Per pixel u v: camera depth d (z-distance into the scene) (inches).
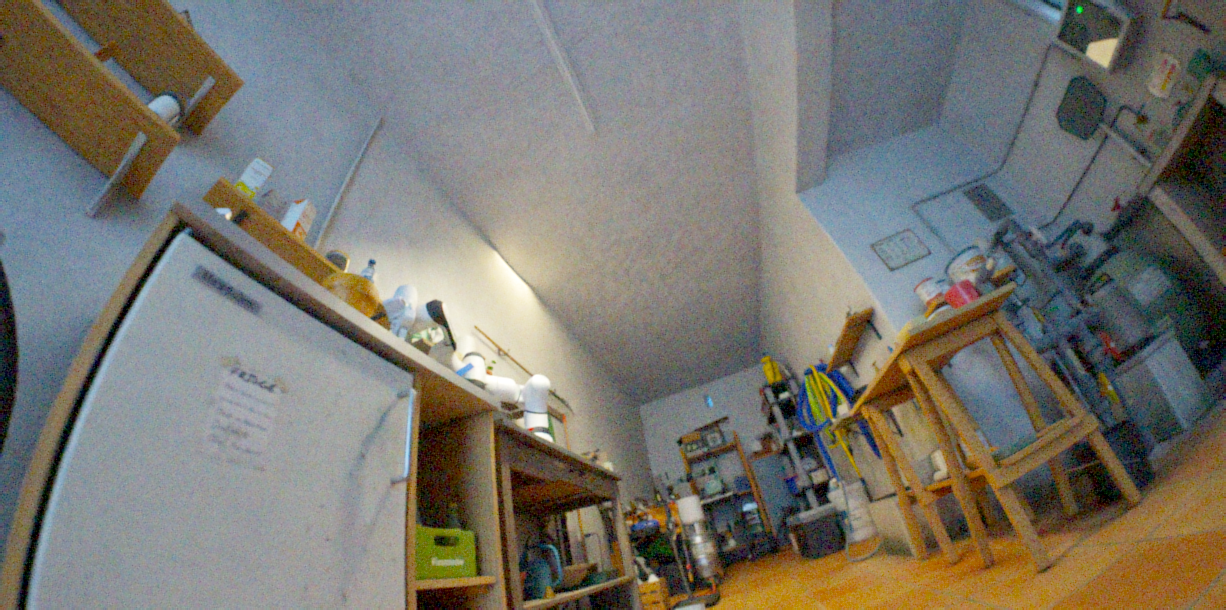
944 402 34.83
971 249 57.71
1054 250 58.00
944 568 37.78
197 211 16.49
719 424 232.30
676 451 234.22
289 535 17.00
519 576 37.05
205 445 14.49
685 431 238.48
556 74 81.47
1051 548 23.56
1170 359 24.54
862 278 76.25
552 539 63.89
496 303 109.46
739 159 109.84
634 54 80.26
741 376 242.20
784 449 162.46
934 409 38.37
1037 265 58.88
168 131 23.06
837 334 100.46
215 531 13.31
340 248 57.30
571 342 163.35
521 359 112.31
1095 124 40.42
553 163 101.38
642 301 161.95
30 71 12.03
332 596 17.63
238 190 32.75
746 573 119.86
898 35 65.64
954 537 48.12
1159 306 29.35
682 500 135.50
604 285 148.74
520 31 71.95
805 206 91.71
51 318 16.92
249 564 14.17
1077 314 41.03
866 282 75.42
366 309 31.34
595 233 125.78
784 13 58.60
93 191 21.73
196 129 33.70
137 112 20.37
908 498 50.90
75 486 8.02
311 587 16.74
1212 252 18.82
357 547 20.84
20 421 12.85
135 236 26.09
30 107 13.98
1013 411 50.67
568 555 89.13
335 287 29.69
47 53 12.17
